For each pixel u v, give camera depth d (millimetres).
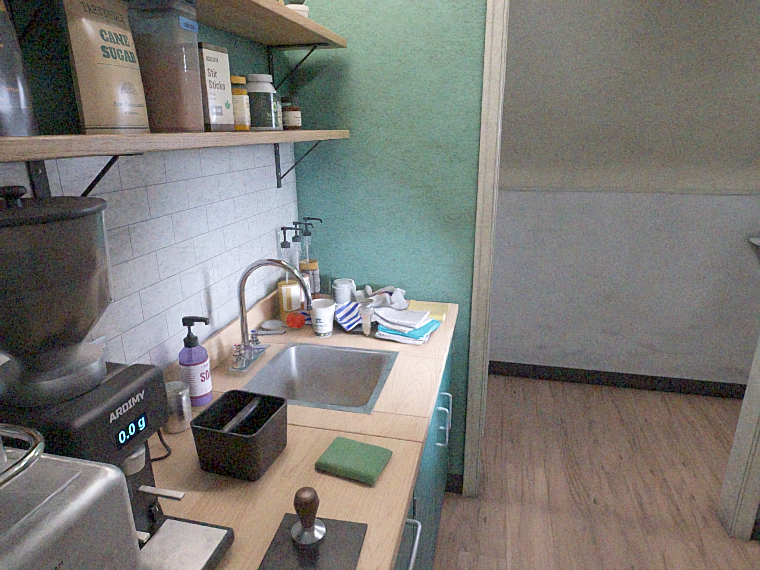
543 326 3105
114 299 1061
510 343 3190
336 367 1557
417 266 1947
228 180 1475
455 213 1850
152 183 1154
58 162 906
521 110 2766
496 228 2993
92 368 654
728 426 2690
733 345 2874
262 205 1696
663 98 2590
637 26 2523
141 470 755
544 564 1855
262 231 1708
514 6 2624
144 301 1152
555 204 2872
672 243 2788
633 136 2675
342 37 1671
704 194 2678
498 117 1709
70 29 813
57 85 894
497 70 1665
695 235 2748
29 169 849
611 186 2774
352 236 1973
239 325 1553
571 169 2796
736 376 2922
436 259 1920
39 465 331
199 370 1202
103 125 868
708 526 2022
